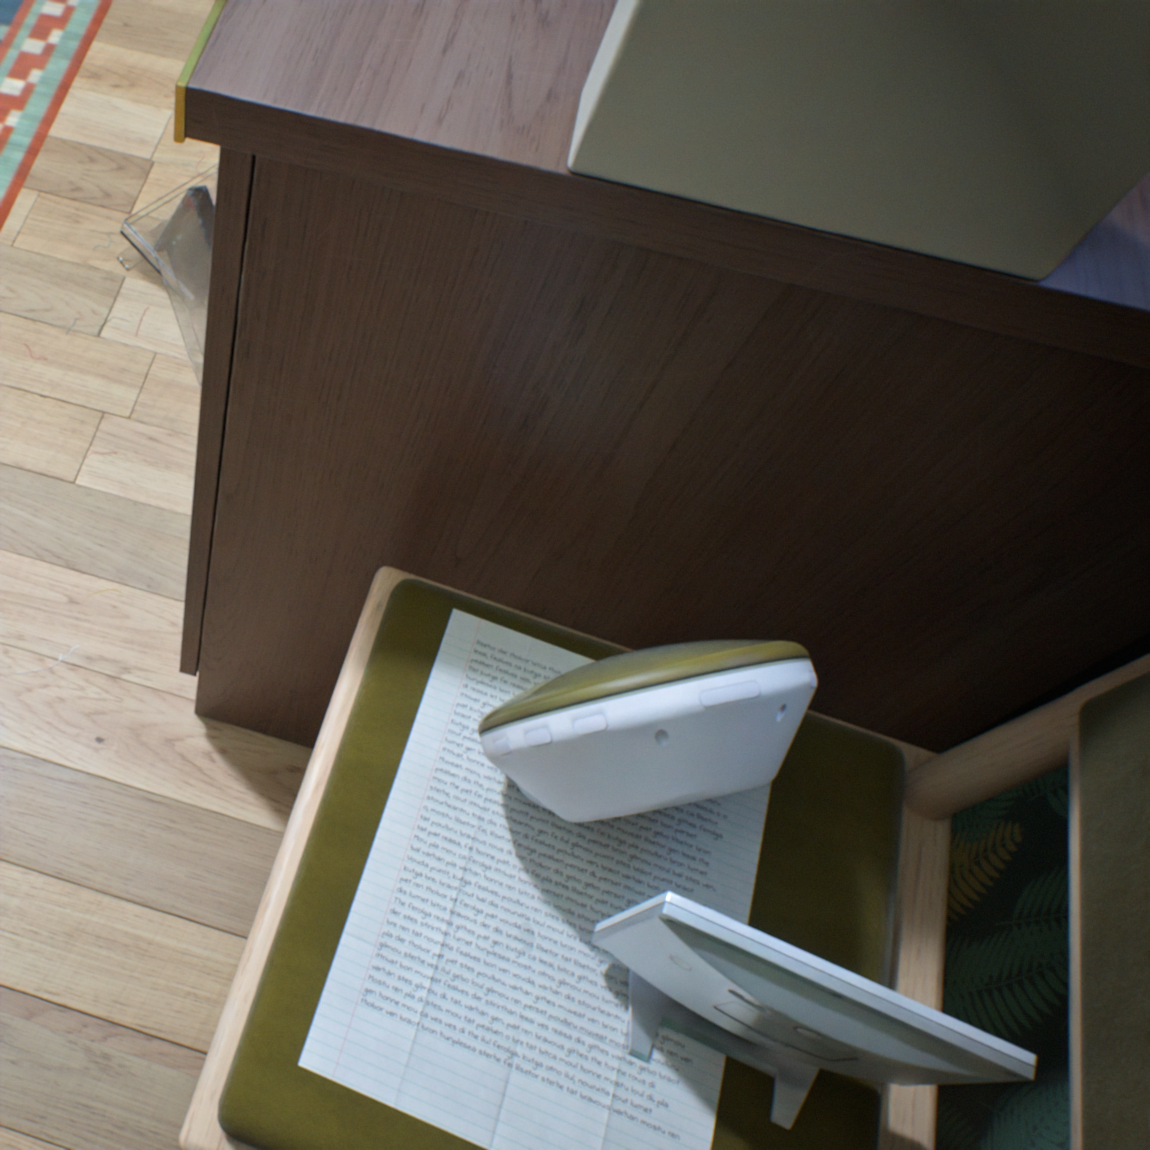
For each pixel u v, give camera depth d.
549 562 0.782
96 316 1.452
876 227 0.490
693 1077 0.597
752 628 0.776
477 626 0.723
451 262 0.588
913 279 0.506
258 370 0.703
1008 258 0.484
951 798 0.671
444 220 0.567
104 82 1.672
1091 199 0.453
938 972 0.653
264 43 0.551
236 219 0.609
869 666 0.773
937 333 0.537
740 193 0.496
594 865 0.650
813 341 0.562
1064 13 0.401
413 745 0.682
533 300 0.593
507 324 0.612
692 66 0.455
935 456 0.601
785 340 0.567
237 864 1.117
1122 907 0.497
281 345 0.678
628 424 0.648
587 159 0.504
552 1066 0.597
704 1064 0.601
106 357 1.420
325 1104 0.585
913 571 0.681
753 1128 0.587
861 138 0.460
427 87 0.539
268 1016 0.606
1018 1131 0.711
